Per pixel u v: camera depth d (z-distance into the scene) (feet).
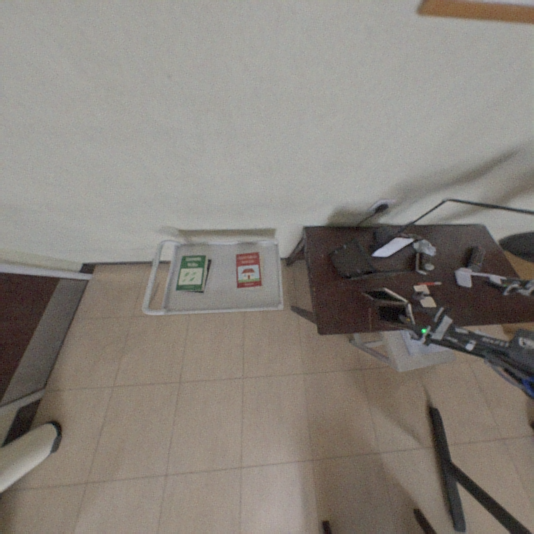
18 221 1.975
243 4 0.564
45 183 1.370
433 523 2.860
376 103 0.880
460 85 0.813
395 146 1.149
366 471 3.087
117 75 0.731
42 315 3.358
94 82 0.751
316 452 3.163
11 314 2.945
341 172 1.381
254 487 2.941
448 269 2.229
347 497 2.942
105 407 3.288
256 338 3.916
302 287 4.467
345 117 0.945
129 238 2.659
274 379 3.606
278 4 0.567
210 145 1.089
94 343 3.721
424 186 1.610
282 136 1.046
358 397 3.542
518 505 2.991
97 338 3.764
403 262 2.240
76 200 1.615
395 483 3.039
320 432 3.284
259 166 1.284
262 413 3.363
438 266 2.241
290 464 3.081
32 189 1.435
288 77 0.761
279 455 3.123
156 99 0.825
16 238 2.478
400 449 3.233
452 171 1.416
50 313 3.483
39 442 2.823
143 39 0.632
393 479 3.059
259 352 3.802
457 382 3.734
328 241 2.320
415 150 1.187
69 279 3.844
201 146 1.093
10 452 2.556
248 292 2.107
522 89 0.838
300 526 2.782
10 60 0.672
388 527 2.819
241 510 2.825
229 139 1.053
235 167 1.284
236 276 2.061
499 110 0.935
